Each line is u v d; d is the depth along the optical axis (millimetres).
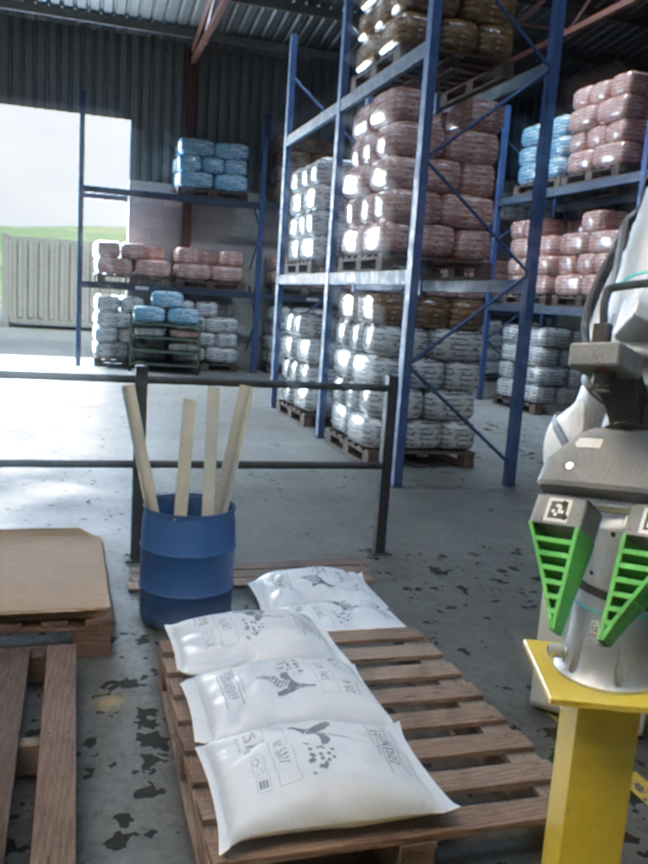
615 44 13761
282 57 14652
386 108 6634
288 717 2268
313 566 4246
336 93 15071
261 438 8021
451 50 6502
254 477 6290
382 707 2580
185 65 14275
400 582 4139
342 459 7240
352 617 3297
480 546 4865
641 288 544
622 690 1269
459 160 6751
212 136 14579
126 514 5031
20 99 13616
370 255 7021
